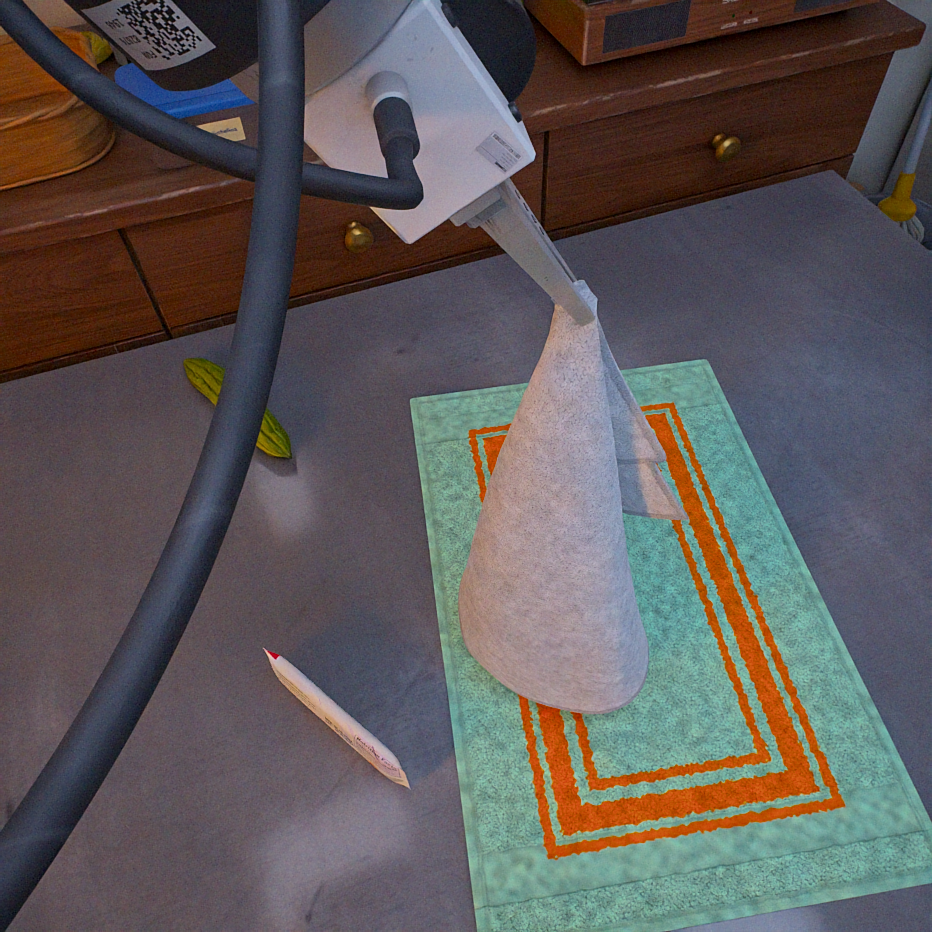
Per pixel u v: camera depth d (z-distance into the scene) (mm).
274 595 683
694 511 717
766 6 944
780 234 969
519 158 227
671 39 933
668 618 652
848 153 1134
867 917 519
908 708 604
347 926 527
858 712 599
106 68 989
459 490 741
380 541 714
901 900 525
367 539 716
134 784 589
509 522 438
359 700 623
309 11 167
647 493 441
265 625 666
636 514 468
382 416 807
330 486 754
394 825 565
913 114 1768
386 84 195
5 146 792
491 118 215
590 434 379
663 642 639
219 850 559
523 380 832
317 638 657
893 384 810
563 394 360
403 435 791
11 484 769
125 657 93
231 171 159
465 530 713
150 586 97
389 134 186
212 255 904
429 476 752
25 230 788
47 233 798
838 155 1130
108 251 856
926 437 766
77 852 561
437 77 203
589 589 461
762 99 1008
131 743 608
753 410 795
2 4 150
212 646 656
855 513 715
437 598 671
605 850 546
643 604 661
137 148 869
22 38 150
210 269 916
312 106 203
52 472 777
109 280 882
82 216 798
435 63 200
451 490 741
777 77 967
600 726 599
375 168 221
